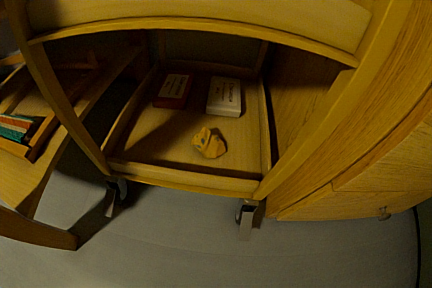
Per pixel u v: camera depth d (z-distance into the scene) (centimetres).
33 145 23.6
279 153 40.5
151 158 37.0
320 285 28.2
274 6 8.6
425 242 23.3
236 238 36.8
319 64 25.6
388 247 31.6
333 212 27.7
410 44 7.5
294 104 35.6
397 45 9.2
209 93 47.0
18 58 53.5
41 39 9.9
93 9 9.2
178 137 40.9
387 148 11.5
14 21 7.4
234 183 30.8
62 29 10.0
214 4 9.1
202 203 41.7
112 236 34.1
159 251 33.6
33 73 13.0
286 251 34.8
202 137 37.4
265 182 28.0
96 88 37.0
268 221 39.6
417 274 20.1
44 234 21.0
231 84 50.3
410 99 8.7
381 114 12.5
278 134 43.2
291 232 37.8
